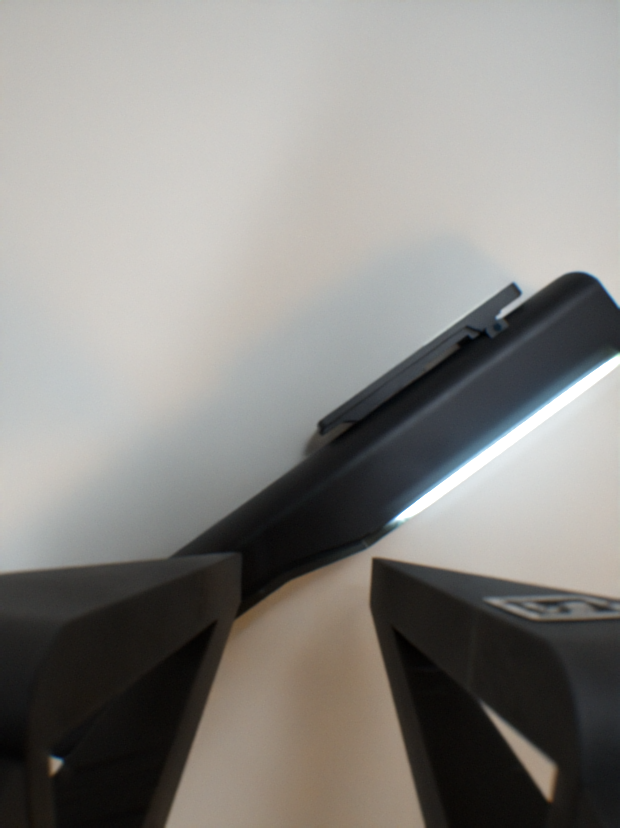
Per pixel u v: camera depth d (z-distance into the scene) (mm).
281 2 181
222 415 173
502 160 178
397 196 177
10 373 173
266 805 166
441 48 180
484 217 177
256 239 176
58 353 174
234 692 168
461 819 76
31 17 180
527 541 171
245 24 180
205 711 168
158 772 81
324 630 169
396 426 147
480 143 178
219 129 178
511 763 84
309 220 177
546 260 176
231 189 177
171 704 91
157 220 176
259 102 179
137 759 83
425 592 87
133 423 173
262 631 169
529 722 55
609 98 180
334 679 169
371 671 169
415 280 176
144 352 174
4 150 178
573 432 173
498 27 181
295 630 169
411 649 102
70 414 173
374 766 167
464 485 172
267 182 177
